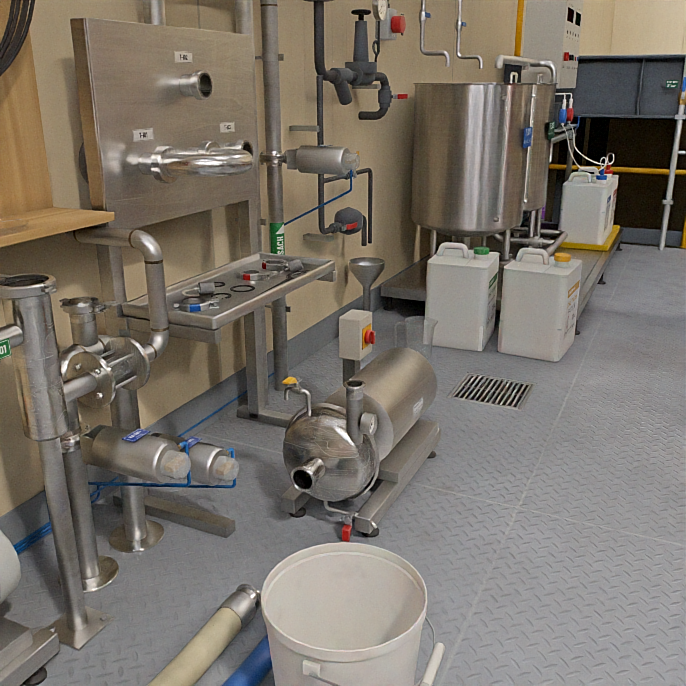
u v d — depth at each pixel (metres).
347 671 1.049
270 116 2.252
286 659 1.087
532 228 3.883
